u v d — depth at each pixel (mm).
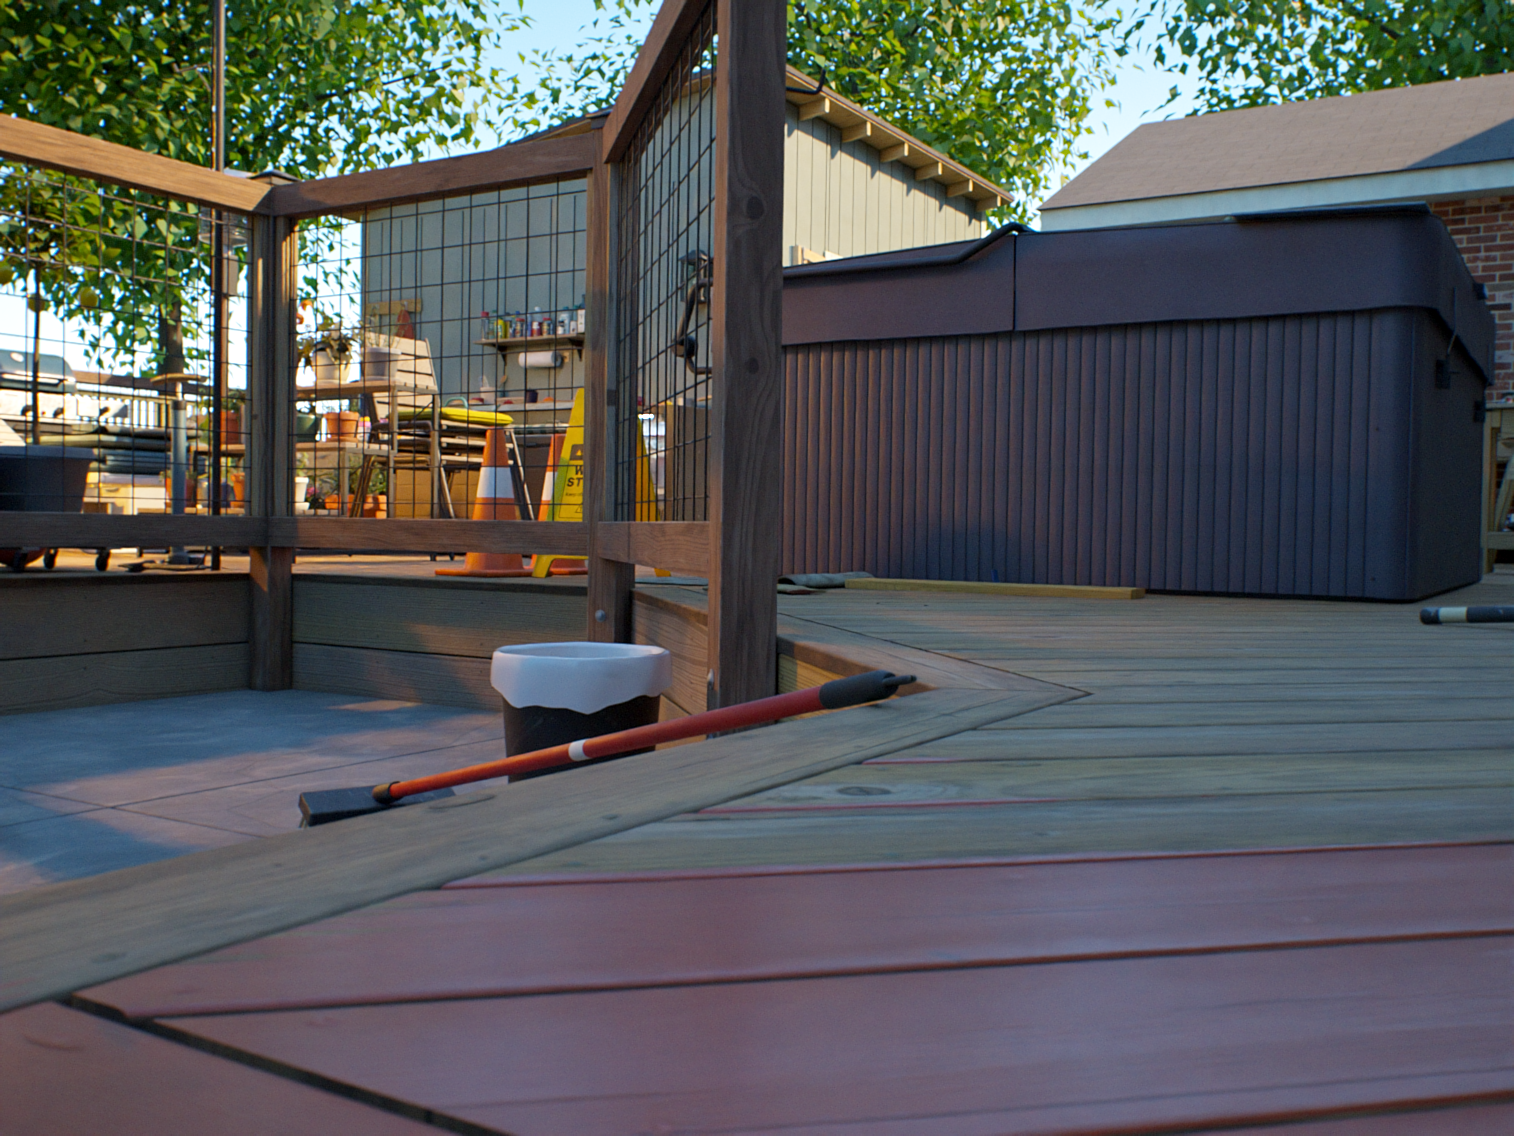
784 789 869
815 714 1906
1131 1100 399
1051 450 3875
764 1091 402
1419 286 3377
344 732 3431
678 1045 436
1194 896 627
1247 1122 391
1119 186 11338
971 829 758
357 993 477
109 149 3722
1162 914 596
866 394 4172
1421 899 628
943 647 1935
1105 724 1183
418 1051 427
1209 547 3654
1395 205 3331
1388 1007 483
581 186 9241
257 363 4165
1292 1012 476
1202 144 12130
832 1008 472
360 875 640
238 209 4096
